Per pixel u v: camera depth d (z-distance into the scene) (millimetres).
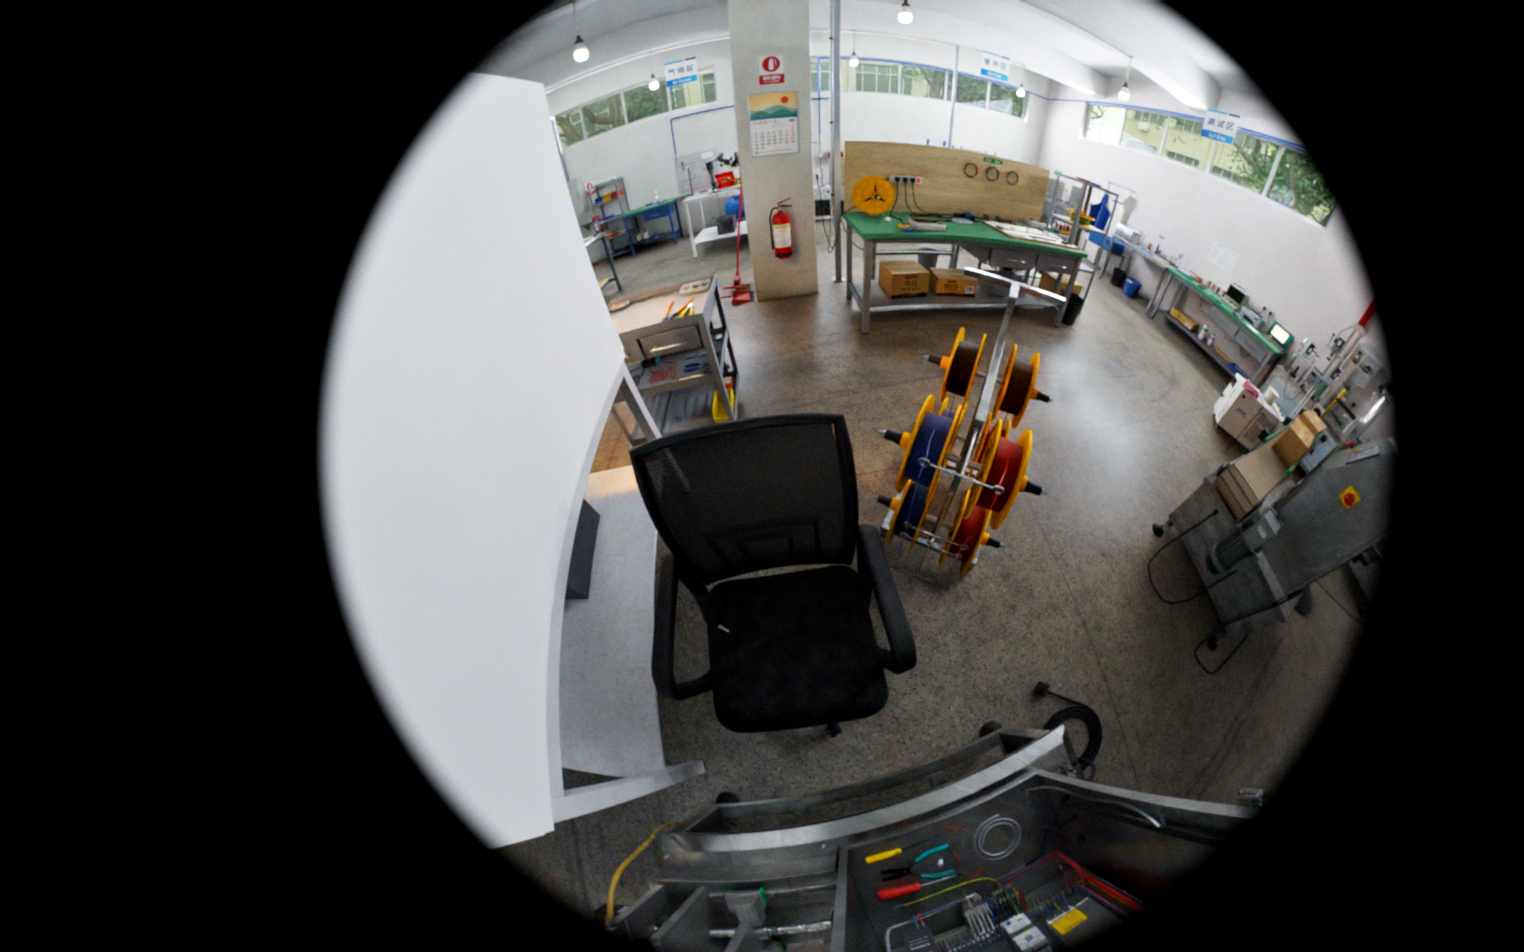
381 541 143
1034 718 947
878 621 1248
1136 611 1174
